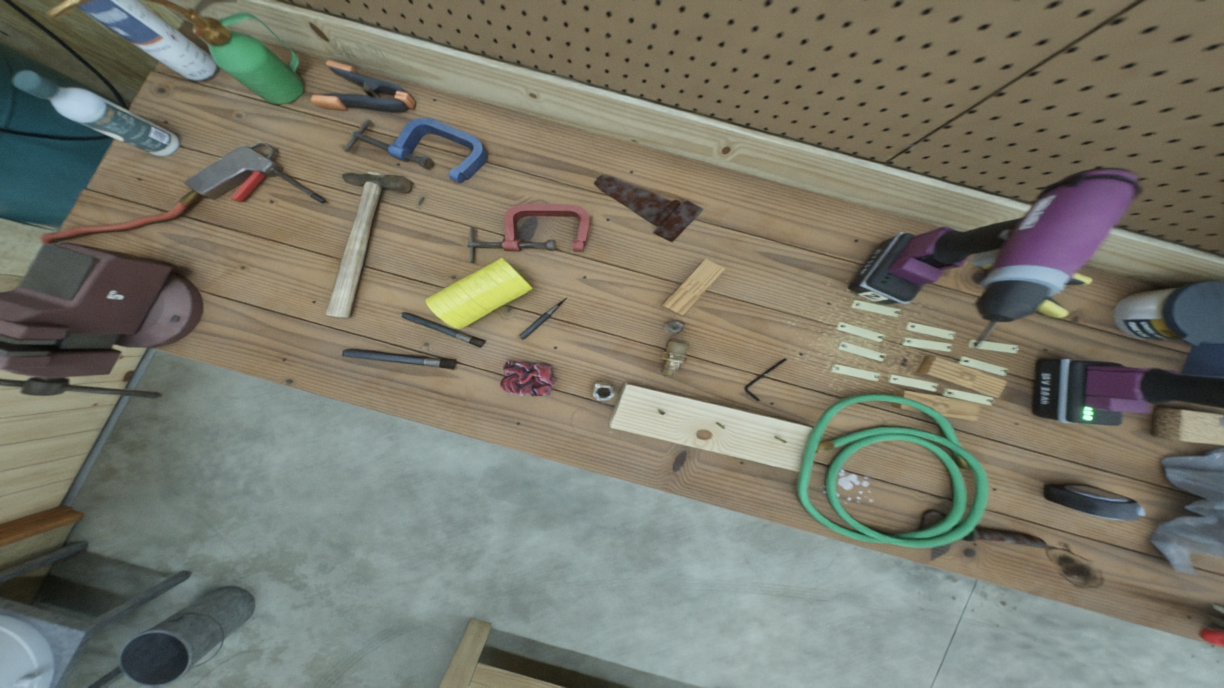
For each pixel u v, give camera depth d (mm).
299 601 1401
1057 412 520
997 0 269
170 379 1440
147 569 1404
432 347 554
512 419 549
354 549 1412
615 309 558
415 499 1422
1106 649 1407
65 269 448
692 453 548
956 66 324
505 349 554
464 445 1433
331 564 1409
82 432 1364
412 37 484
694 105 459
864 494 546
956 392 551
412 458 1430
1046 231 328
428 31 459
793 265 563
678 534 1420
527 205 539
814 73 369
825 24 319
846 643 1403
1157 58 277
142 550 1408
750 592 1411
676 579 1412
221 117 570
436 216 566
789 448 511
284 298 556
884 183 501
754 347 556
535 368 536
